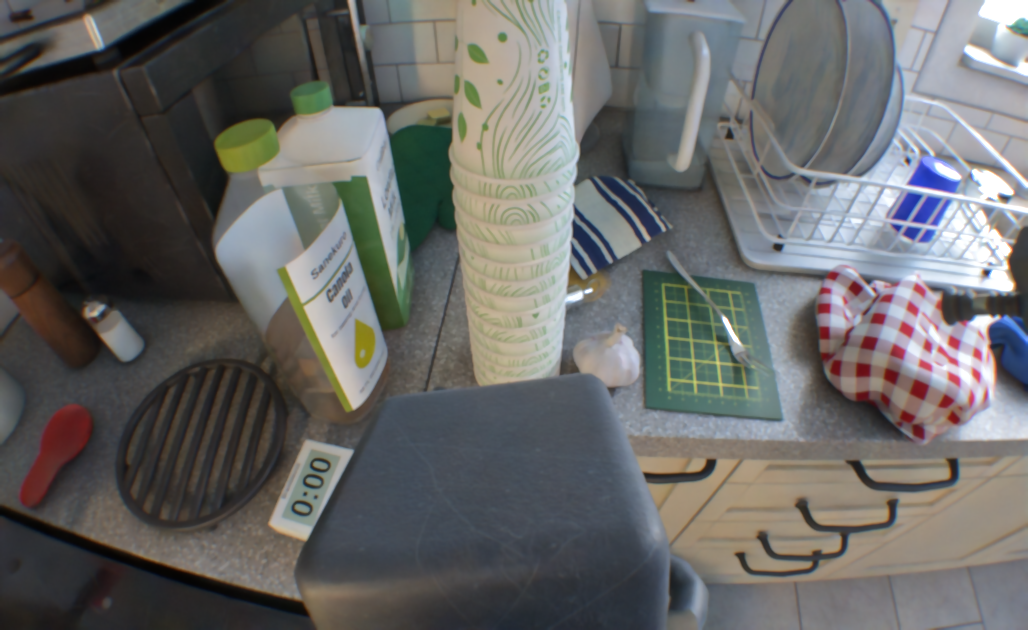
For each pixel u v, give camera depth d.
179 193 0.399
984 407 0.368
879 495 0.608
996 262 0.562
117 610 0.304
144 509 0.368
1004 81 0.635
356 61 0.698
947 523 0.704
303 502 0.357
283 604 0.377
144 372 0.468
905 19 0.609
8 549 0.324
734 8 0.501
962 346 0.383
